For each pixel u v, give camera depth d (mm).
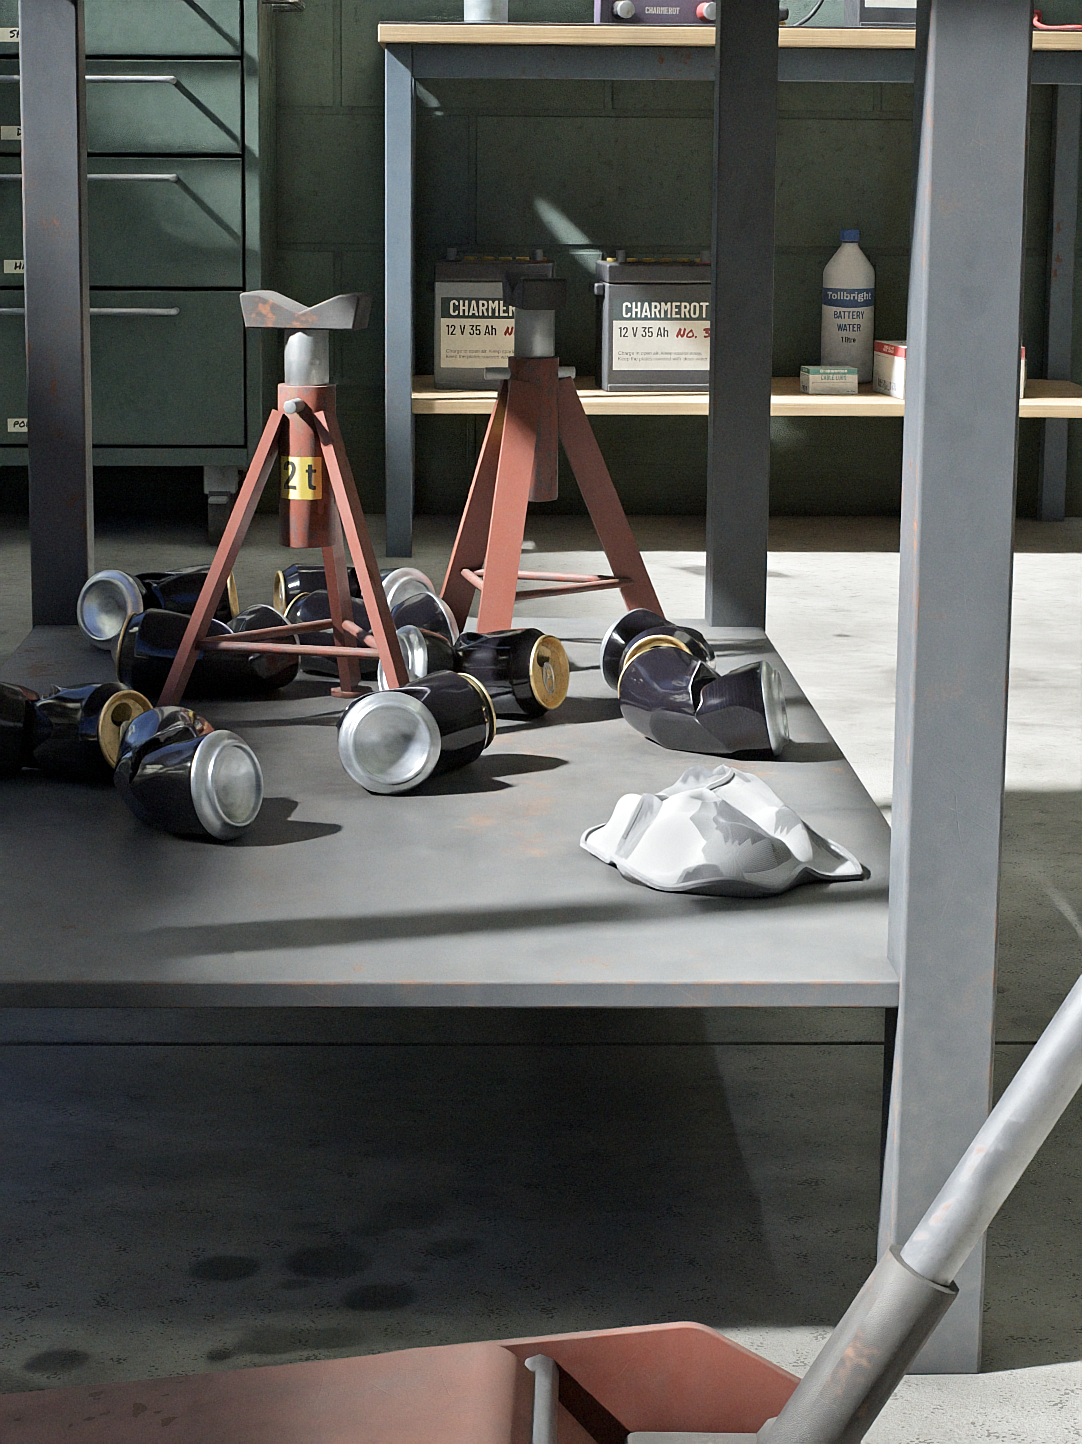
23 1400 1216
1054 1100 1124
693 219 4971
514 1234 1744
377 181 4944
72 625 2577
